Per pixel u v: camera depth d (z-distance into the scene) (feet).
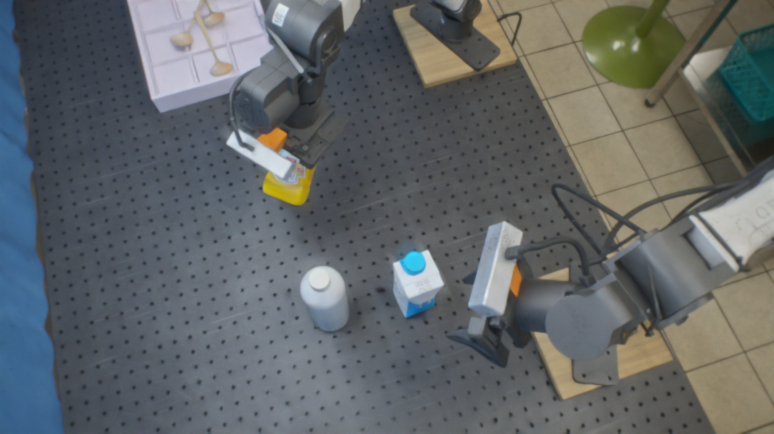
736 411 5.479
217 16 3.742
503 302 1.762
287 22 2.090
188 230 3.313
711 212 1.778
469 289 3.180
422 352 3.048
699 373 5.613
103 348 3.056
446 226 3.323
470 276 2.282
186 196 3.395
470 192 3.405
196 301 3.154
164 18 3.777
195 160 3.487
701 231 1.738
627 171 6.456
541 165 3.474
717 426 5.427
